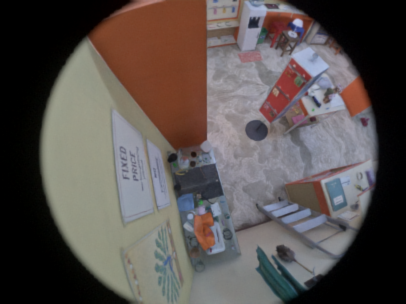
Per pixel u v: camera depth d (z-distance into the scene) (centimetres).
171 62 67.0
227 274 106.3
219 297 80.9
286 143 249.4
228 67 288.1
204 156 143.8
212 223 126.4
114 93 61.1
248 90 274.8
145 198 67.9
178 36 55.2
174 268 77.4
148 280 47.5
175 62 67.6
